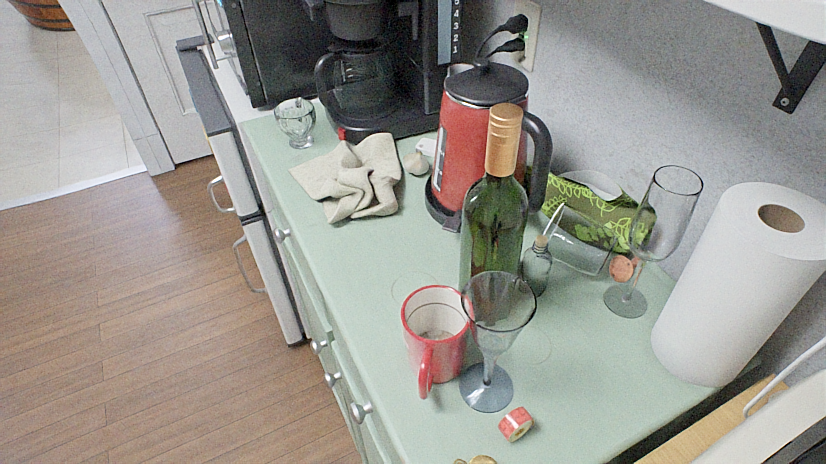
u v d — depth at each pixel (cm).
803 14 29.2
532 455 55.0
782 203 49.3
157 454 142.1
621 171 77.4
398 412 58.5
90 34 186.5
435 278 72.8
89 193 224.4
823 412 38.3
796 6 29.3
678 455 54.7
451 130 70.4
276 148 96.1
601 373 61.9
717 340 54.2
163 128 223.6
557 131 88.0
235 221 210.4
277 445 144.0
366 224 81.0
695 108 61.9
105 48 191.4
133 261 194.9
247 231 125.5
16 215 214.4
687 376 60.2
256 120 103.1
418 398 59.7
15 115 271.0
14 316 176.8
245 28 96.1
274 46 100.7
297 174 89.5
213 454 142.2
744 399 59.2
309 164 91.5
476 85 67.7
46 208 217.5
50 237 204.7
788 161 53.7
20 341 169.5
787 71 47.2
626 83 70.5
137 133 217.5
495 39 95.5
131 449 143.1
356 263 75.0
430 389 57.8
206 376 159.7
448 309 61.9
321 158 92.7
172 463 140.3
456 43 88.5
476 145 69.6
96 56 191.7
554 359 63.3
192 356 164.9
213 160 240.7
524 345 64.8
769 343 63.7
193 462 140.5
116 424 148.4
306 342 168.2
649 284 71.8
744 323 51.2
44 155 245.4
